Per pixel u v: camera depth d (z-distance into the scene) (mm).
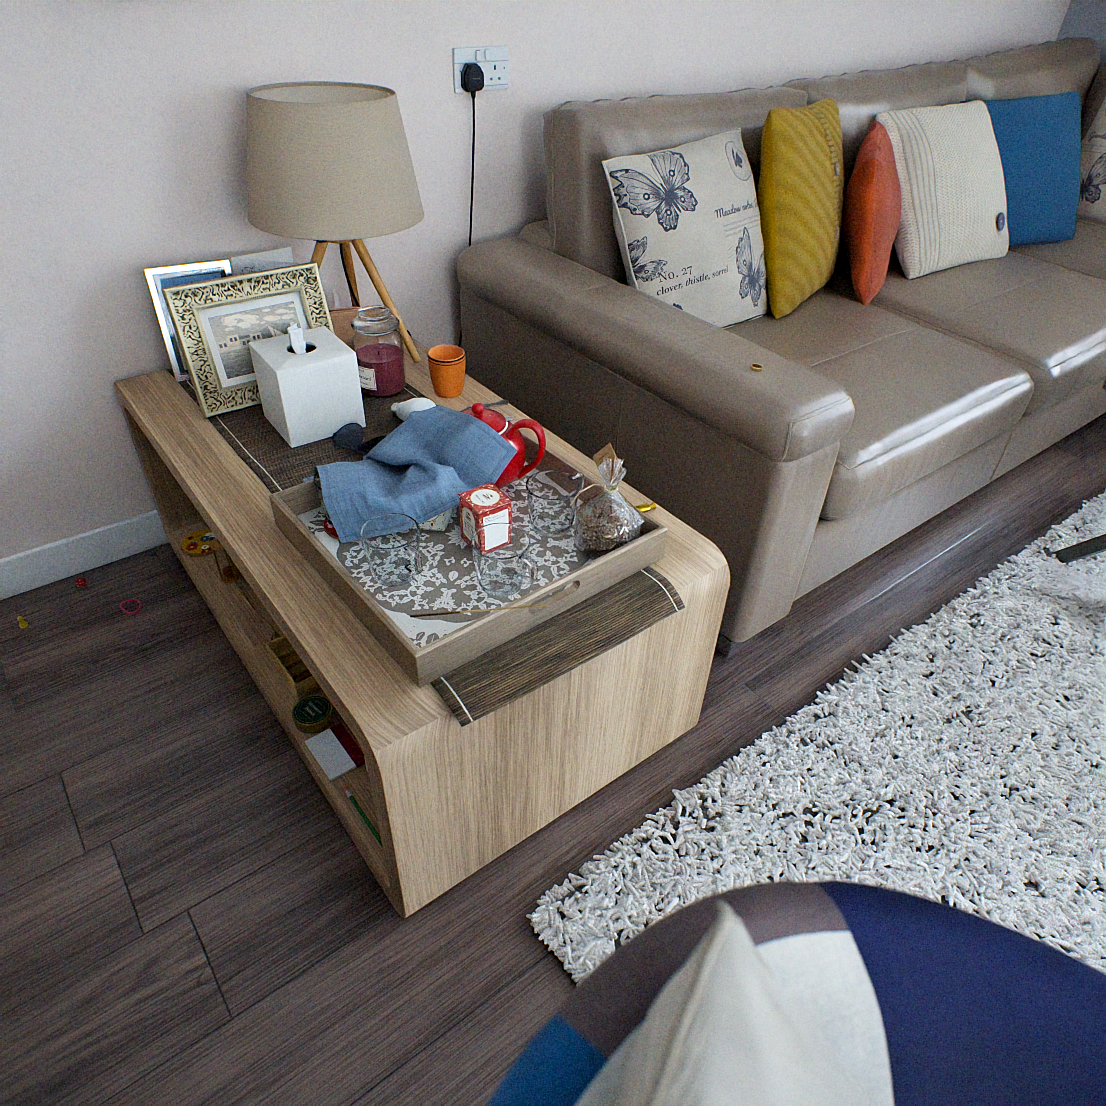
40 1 1280
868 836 1305
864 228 1975
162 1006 1095
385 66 1655
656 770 1427
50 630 1661
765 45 2254
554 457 1299
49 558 1745
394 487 1171
